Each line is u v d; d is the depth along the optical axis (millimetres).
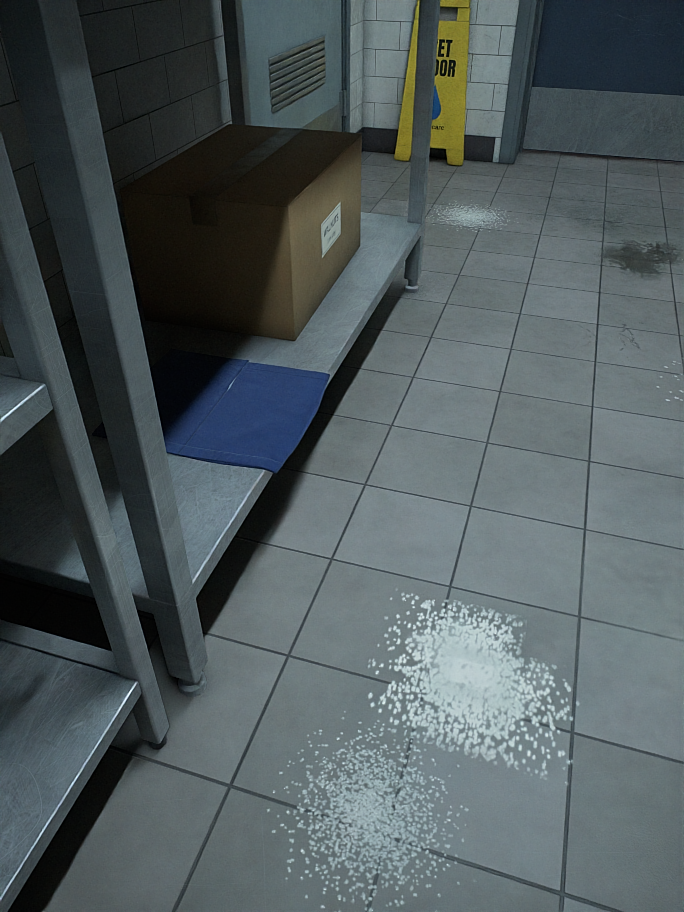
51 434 587
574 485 1313
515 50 2713
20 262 498
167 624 865
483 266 2116
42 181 540
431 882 778
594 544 1191
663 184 2744
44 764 719
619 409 1512
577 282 2025
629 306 1903
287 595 1103
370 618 1067
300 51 2271
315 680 981
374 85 2946
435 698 958
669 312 1875
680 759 890
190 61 1657
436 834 818
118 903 761
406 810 840
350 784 865
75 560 890
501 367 1650
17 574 901
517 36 2684
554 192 2667
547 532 1214
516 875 784
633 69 2814
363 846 808
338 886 775
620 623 1060
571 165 2947
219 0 1731
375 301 1502
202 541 917
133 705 797
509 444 1413
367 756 893
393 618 1067
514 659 1009
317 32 2378
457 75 2779
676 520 1238
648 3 2676
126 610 737
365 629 1051
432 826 825
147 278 1345
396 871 787
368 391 1568
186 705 950
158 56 1532
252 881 779
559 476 1334
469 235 2316
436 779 870
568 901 763
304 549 1182
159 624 870
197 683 959
